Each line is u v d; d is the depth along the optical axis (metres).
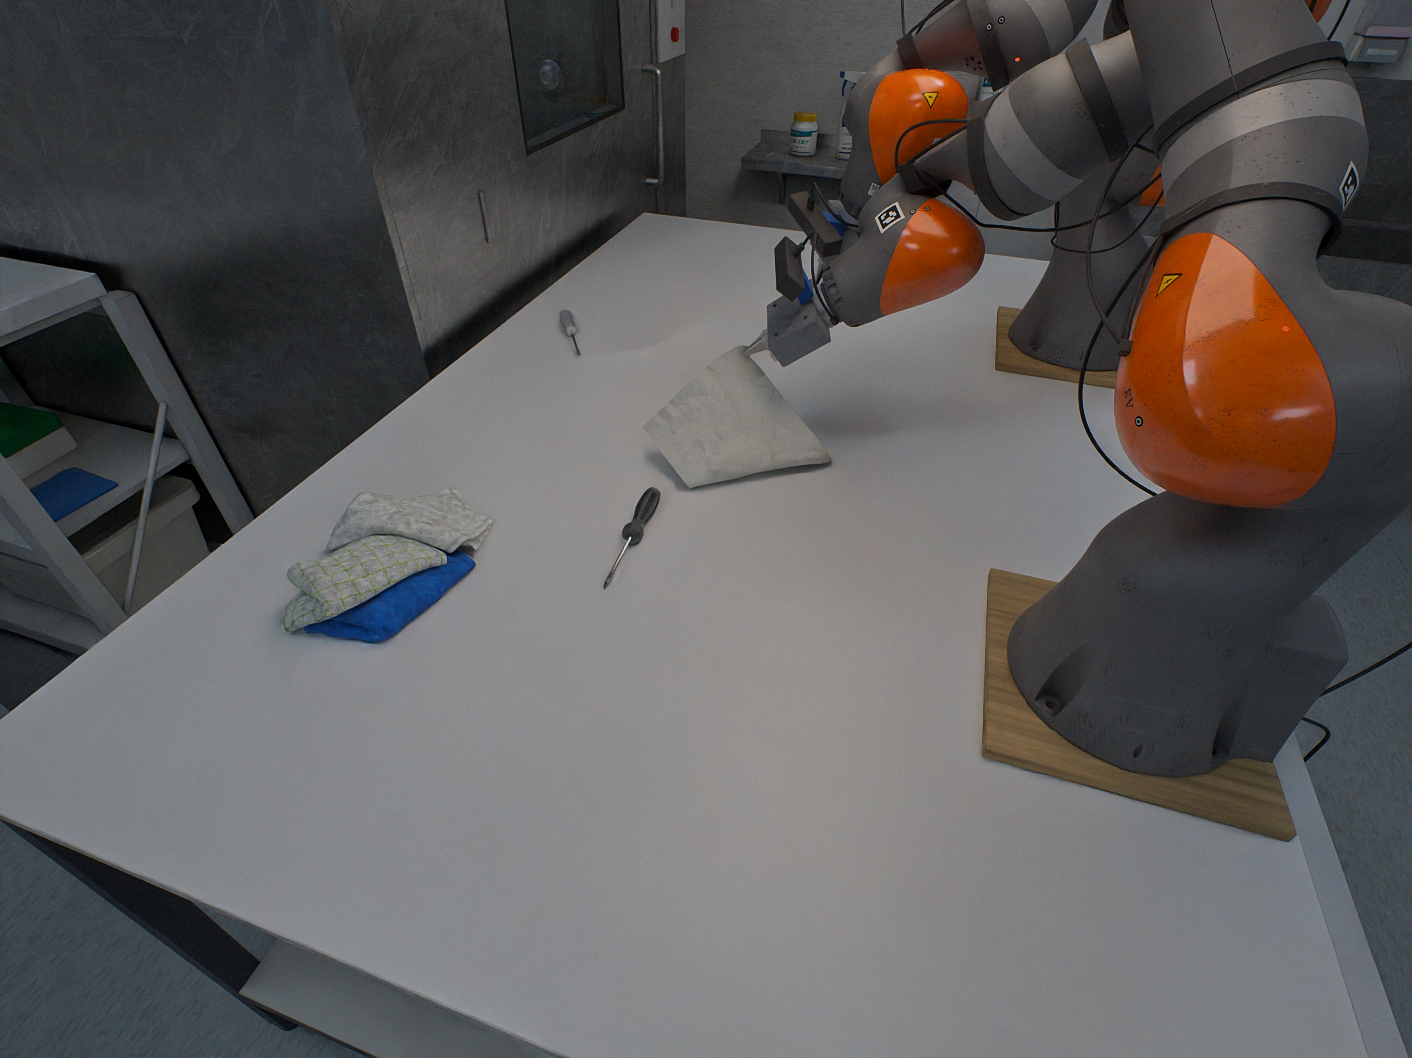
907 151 0.948
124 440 1.776
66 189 1.385
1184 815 0.690
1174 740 0.682
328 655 0.825
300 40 1.046
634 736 0.748
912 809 0.691
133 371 1.684
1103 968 0.588
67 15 1.144
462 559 0.925
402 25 1.138
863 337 1.473
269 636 0.845
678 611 0.884
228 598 0.891
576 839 0.664
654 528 1.004
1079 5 0.868
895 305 0.958
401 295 1.283
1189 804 0.681
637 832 0.670
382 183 1.168
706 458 1.064
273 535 0.982
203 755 0.725
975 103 2.210
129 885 0.881
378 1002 1.091
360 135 1.111
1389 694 1.840
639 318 1.529
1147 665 0.661
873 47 2.279
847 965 0.587
